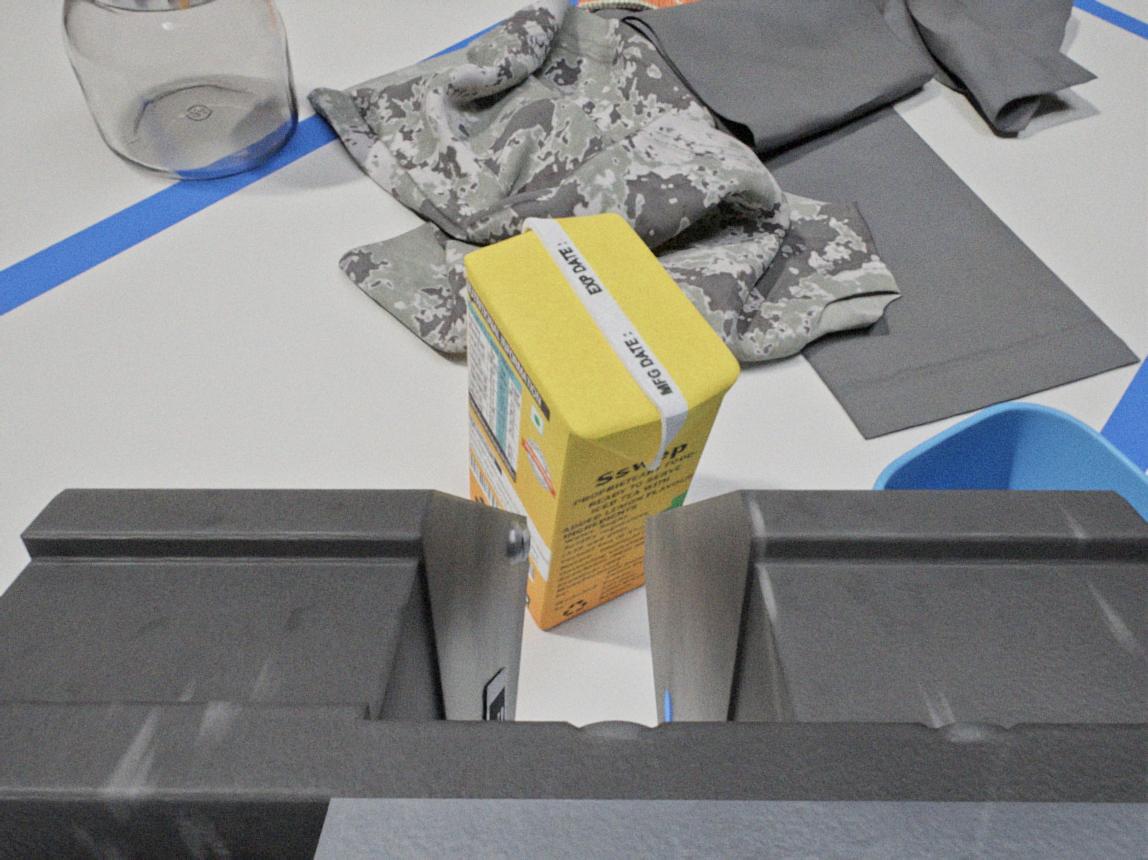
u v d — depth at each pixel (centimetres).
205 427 27.4
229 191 33.8
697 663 7.7
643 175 31.4
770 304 32.3
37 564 5.3
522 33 37.1
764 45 41.3
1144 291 36.5
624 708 23.6
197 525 5.3
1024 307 34.7
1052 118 43.6
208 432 27.3
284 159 35.3
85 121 35.3
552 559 20.9
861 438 30.1
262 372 28.9
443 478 27.3
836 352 32.1
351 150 35.3
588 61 40.5
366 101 36.8
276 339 29.8
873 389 31.2
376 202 34.4
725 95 38.6
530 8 38.2
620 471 18.7
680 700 9.1
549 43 38.4
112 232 31.9
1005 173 40.4
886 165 39.3
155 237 32.0
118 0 28.5
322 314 30.7
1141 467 30.7
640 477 19.5
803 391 31.1
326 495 5.6
